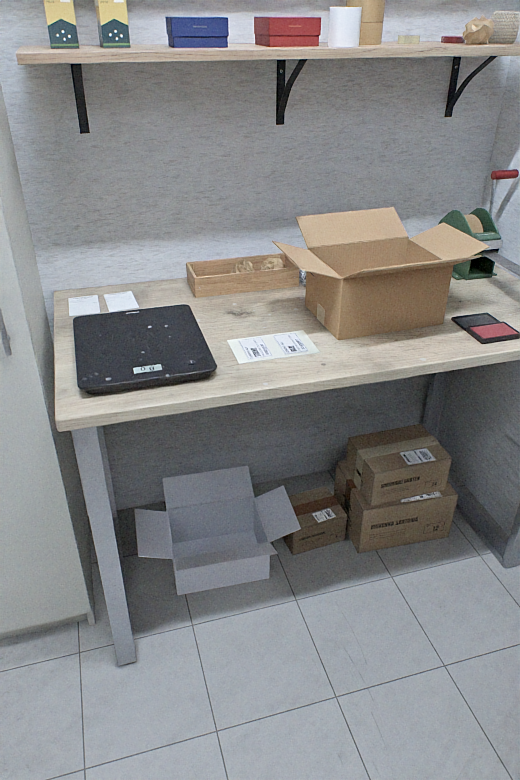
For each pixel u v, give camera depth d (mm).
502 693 1661
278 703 1635
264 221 1845
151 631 1821
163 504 2284
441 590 1953
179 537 2101
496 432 2135
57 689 1666
